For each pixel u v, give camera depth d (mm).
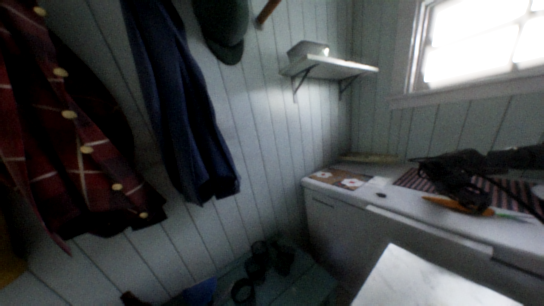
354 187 649
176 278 599
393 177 702
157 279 560
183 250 592
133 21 316
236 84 577
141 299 542
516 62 567
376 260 614
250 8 549
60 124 269
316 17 729
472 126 666
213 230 648
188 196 431
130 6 320
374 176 739
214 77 529
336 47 851
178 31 385
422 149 830
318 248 947
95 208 296
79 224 323
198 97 392
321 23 754
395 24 747
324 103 892
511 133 596
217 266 698
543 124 539
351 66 683
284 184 839
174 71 346
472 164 257
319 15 737
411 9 680
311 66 606
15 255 346
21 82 246
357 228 636
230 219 686
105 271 467
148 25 321
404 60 755
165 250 554
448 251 408
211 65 516
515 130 587
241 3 410
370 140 1033
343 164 977
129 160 393
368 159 810
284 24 640
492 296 290
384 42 802
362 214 591
